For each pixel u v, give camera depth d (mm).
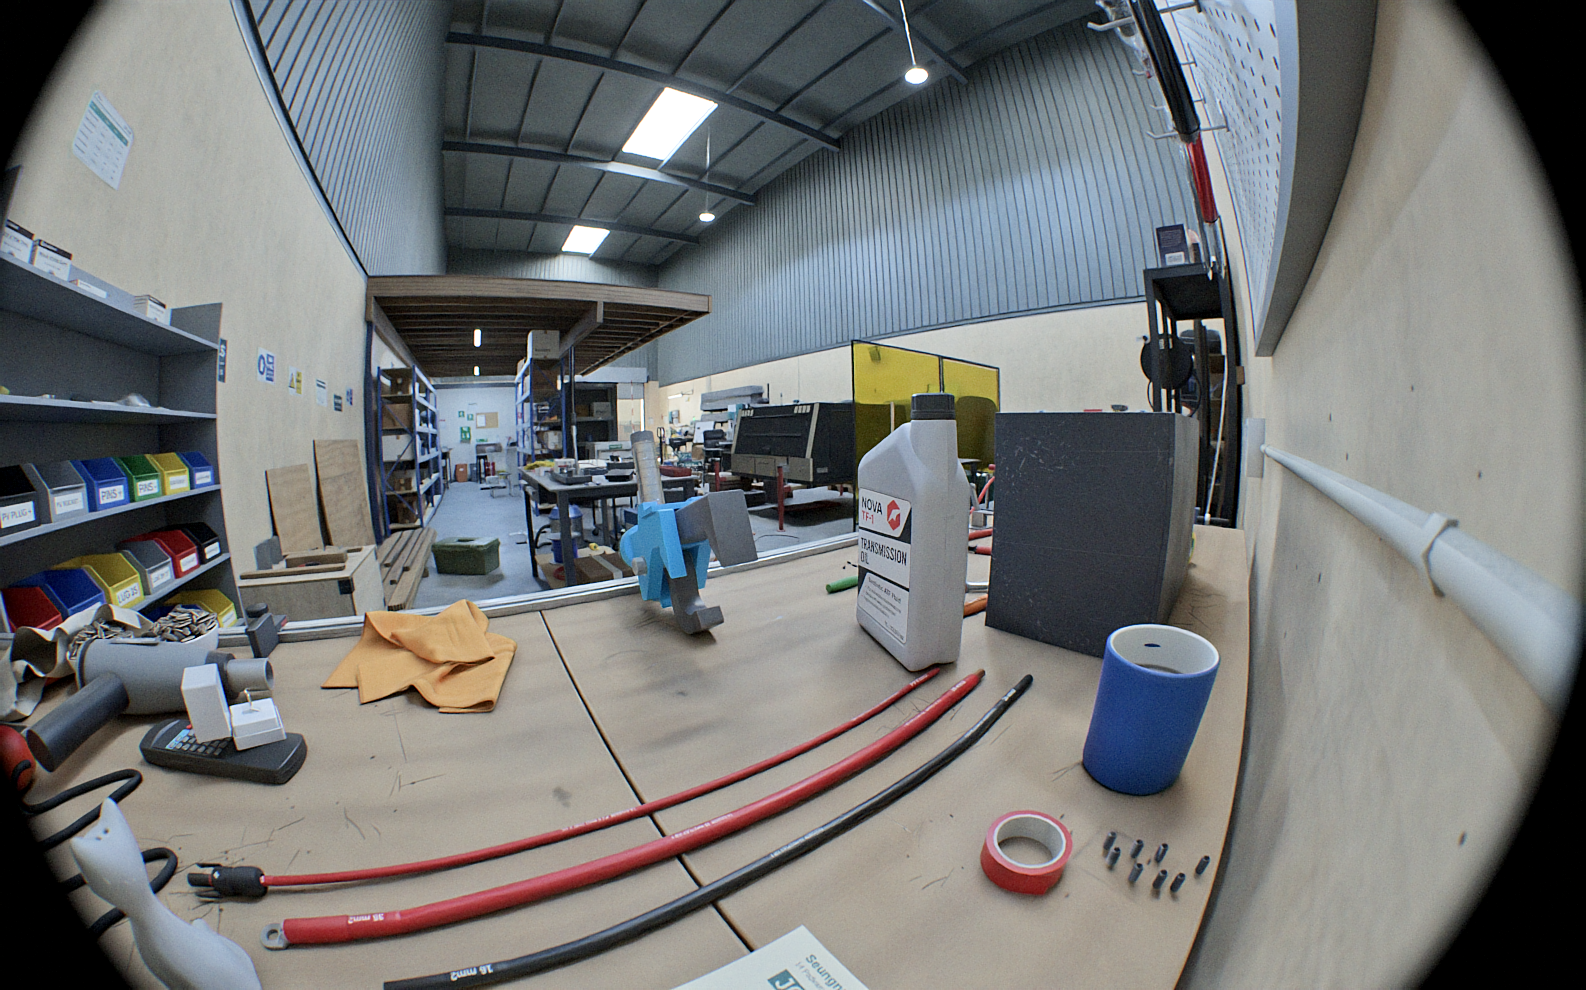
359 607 1396
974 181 7210
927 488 391
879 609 470
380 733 261
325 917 90
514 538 4719
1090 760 233
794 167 11263
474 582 3186
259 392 1585
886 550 453
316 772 193
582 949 129
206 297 966
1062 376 6491
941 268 8121
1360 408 128
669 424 18776
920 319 8676
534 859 185
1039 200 6289
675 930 153
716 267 14955
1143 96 4353
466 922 130
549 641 476
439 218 9819
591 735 314
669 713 353
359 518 3347
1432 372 53
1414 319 61
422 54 3567
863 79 7532
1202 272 1307
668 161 10753
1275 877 85
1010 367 7238
